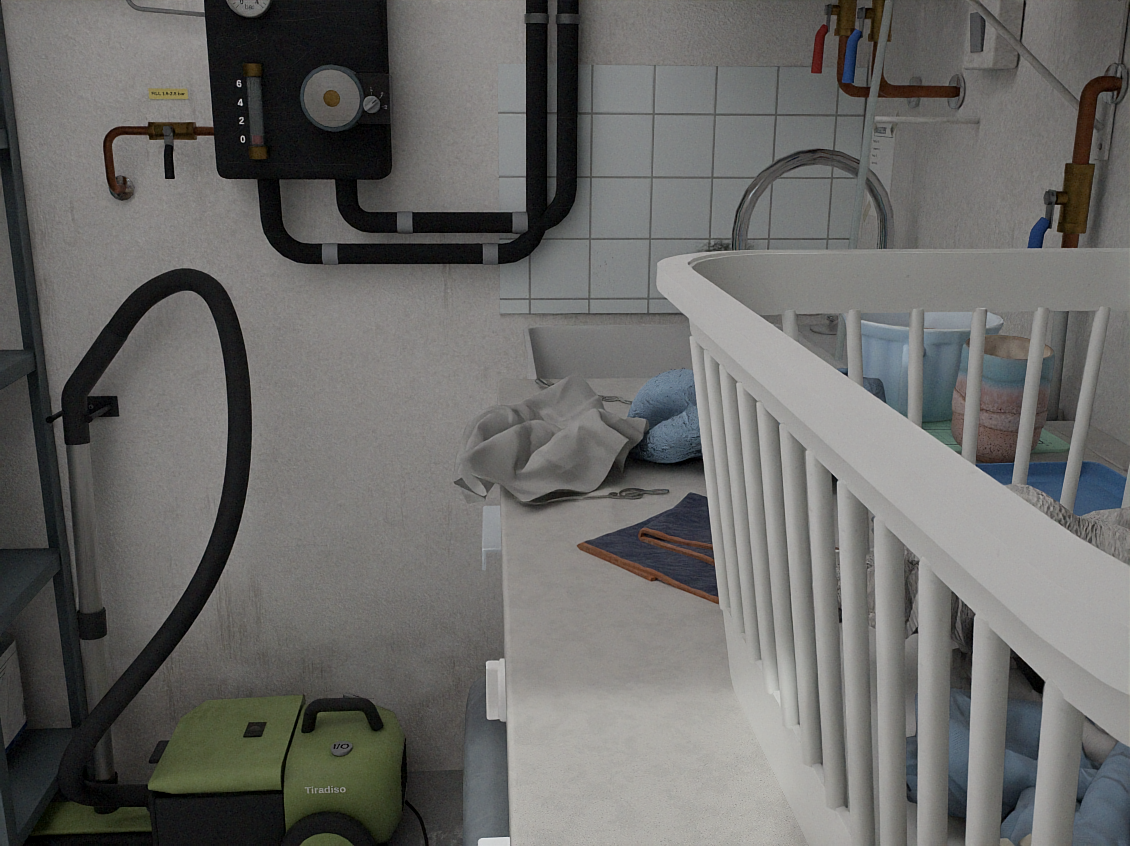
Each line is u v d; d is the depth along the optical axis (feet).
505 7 5.754
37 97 5.722
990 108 4.517
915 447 0.938
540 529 2.808
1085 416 2.261
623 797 1.731
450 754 6.924
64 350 6.084
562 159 5.803
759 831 1.653
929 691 1.033
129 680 5.364
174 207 5.917
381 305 6.132
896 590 1.115
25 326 6.005
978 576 0.780
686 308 1.732
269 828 5.769
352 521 6.464
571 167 5.814
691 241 6.124
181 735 6.092
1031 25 4.170
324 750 5.862
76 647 6.480
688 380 3.404
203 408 6.223
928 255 2.185
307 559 6.509
